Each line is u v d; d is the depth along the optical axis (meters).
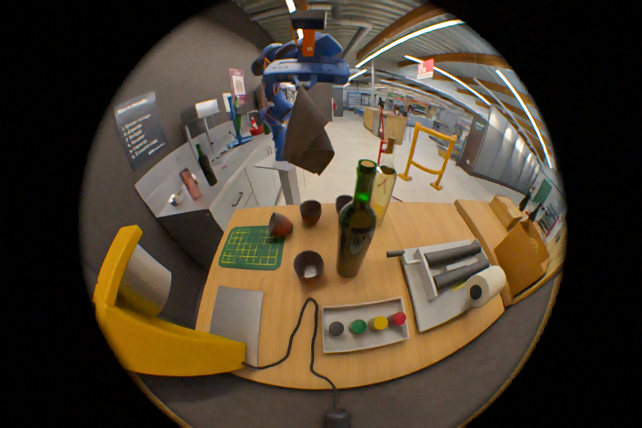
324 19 0.081
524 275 0.156
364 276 0.383
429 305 0.284
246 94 1.723
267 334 0.281
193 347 0.107
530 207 1.127
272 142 1.653
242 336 0.264
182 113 0.616
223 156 1.151
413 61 2.643
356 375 0.209
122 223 0.309
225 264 0.410
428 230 0.476
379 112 3.615
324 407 0.119
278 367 0.225
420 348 0.226
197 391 0.065
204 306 0.309
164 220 0.659
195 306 0.933
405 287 0.348
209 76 0.774
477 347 0.133
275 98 0.620
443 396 0.056
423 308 0.282
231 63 1.003
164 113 0.474
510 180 2.531
